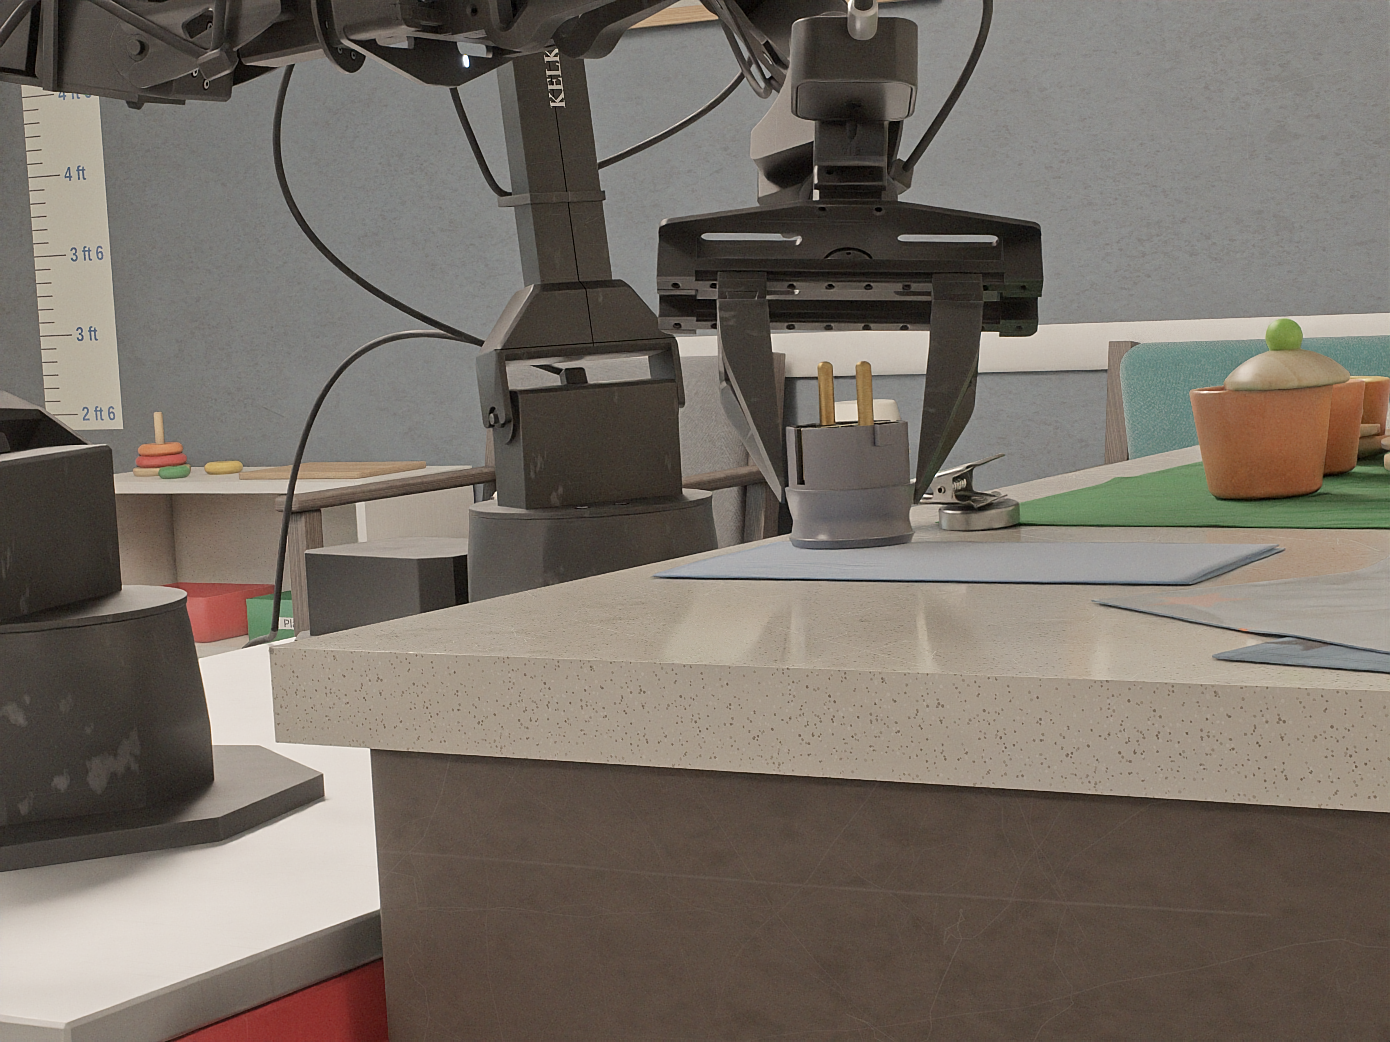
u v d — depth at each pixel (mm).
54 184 5526
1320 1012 726
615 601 961
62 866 1023
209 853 1032
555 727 836
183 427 5417
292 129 5195
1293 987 729
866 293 1161
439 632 905
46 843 1025
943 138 4490
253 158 5252
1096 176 4358
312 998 900
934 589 947
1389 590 874
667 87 4754
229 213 5297
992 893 773
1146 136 4307
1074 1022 764
